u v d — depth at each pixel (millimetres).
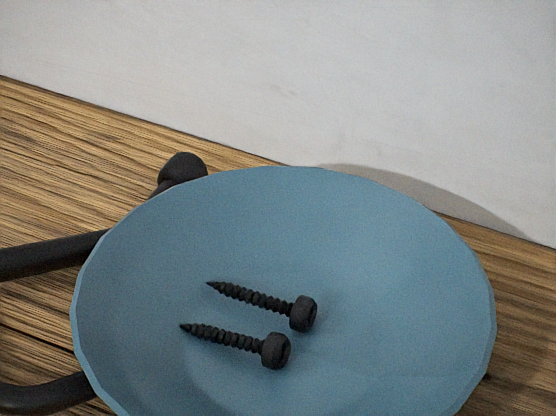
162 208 348
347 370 326
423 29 344
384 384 319
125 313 329
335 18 354
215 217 353
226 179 355
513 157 356
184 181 370
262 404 318
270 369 326
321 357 329
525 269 359
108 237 337
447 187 372
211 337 329
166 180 371
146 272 340
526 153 353
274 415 315
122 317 328
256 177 356
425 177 373
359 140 376
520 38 332
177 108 400
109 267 334
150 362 321
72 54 406
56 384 314
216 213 353
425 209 345
